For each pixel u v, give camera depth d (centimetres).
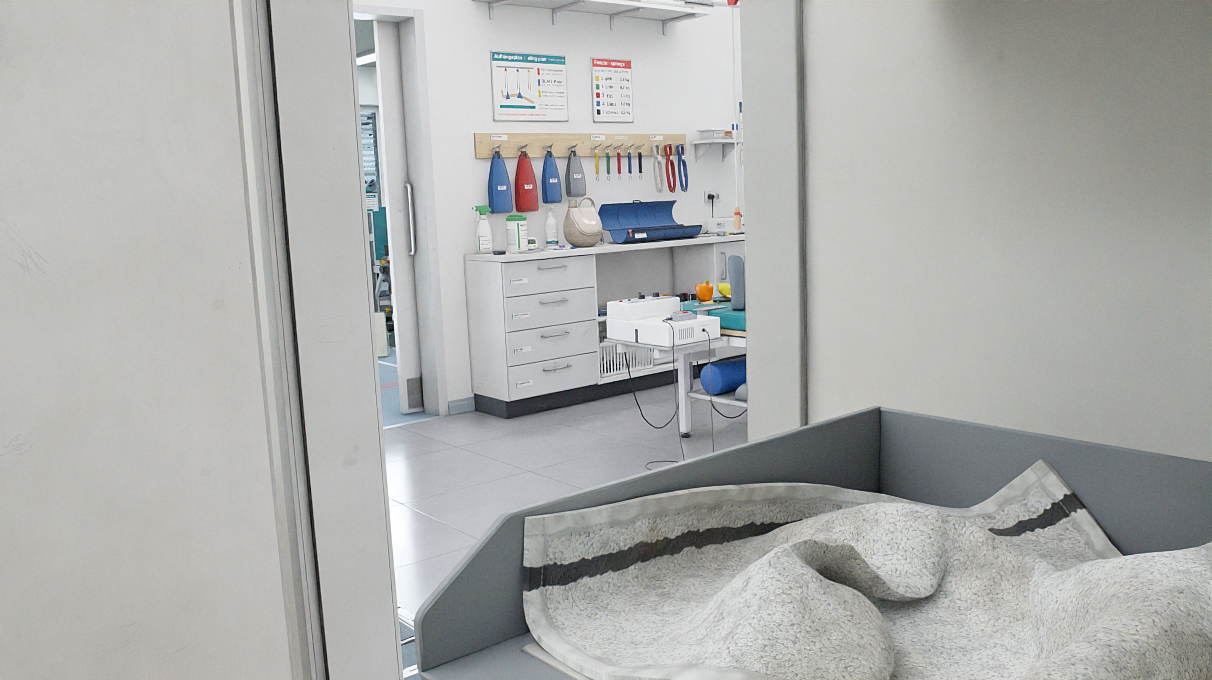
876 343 71.5
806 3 72.3
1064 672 27.8
